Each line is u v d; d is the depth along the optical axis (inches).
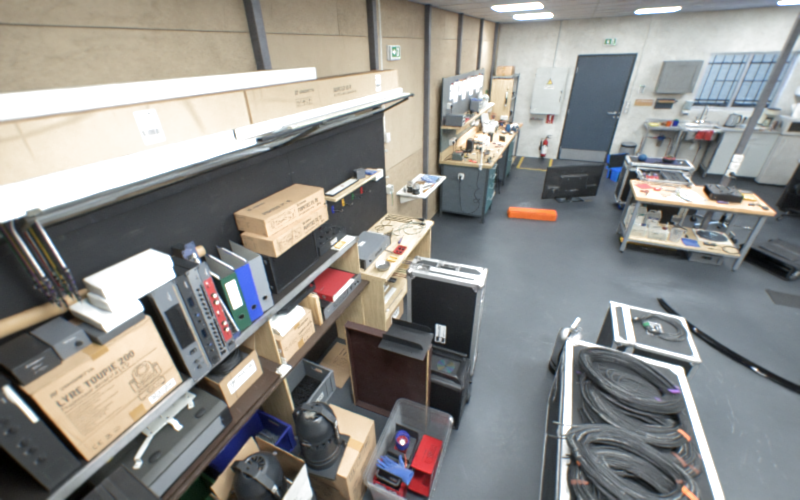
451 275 89.18
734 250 151.38
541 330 124.56
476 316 90.27
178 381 55.43
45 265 43.60
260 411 90.37
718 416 94.03
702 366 108.58
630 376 72.41
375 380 93.64
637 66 257.15
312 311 87.15
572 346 80.05
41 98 39.96
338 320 120.16
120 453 54.36
